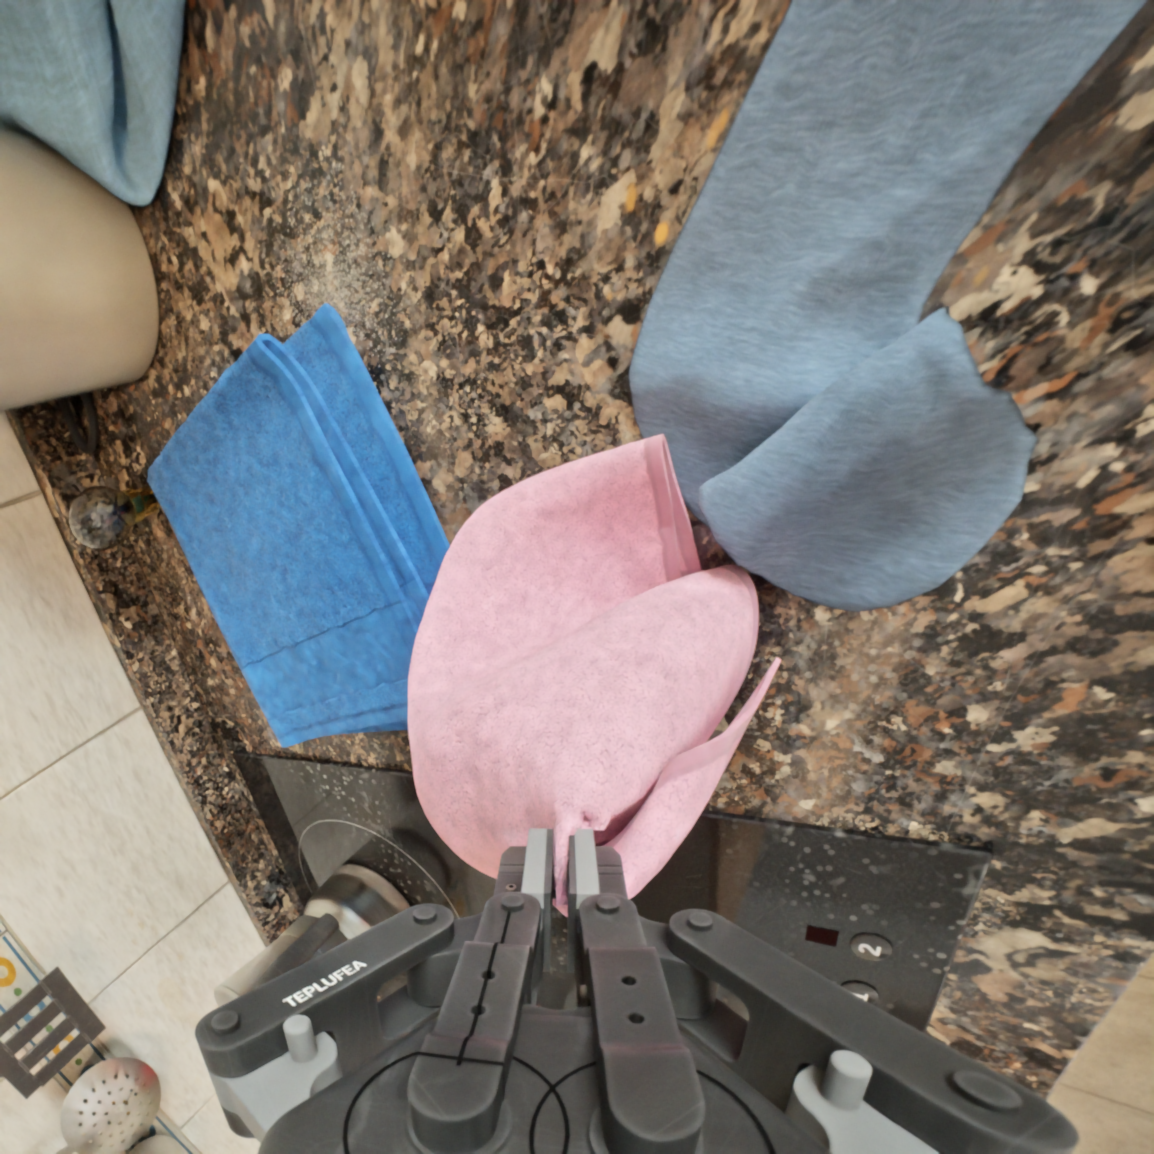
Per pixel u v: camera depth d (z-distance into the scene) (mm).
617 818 194
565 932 404
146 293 305
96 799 507
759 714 245
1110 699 173
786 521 179
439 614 249
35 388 302
